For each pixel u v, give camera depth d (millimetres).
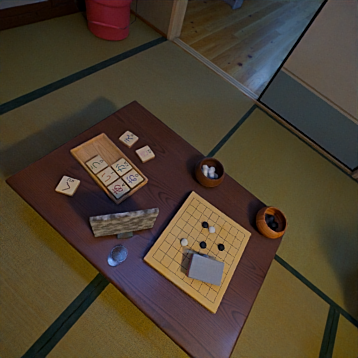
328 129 1493
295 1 3211
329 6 1119
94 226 502
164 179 742
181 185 749
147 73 1475
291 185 1340
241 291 631
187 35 1871
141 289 563
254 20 2434
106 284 819
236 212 758
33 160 971
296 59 1351
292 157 1469
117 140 766
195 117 1395
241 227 710
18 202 871
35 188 611
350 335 984
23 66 1213
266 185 1283
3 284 736
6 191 879
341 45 1185
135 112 851
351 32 1130
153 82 1448
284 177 1356
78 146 690
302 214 1252
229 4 2453
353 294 1091
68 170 663
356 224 1333
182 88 1499
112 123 795
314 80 1363
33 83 1175
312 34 1229
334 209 1343
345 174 1541
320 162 1527
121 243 604
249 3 2649
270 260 704
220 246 649
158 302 559
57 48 1356
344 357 930
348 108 1347
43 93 1161
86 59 1379
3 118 1029
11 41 1278
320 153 1576
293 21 2771
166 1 1565
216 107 1501
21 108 1081
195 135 1319
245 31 2229
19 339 683
